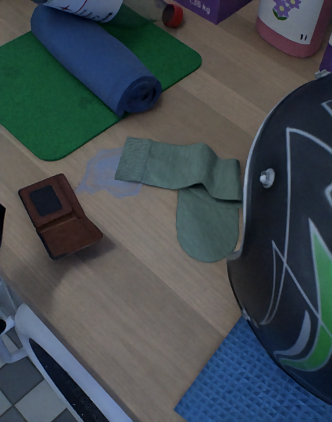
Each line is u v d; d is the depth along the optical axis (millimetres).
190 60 732
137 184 611
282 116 387
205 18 791
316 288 335
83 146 642
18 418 1319
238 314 523
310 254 333
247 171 395
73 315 517
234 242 567
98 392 718
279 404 472
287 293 358
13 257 551
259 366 491
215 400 472
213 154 628
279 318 379
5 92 685
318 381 391
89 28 676
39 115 663
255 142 400
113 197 599
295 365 407
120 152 638
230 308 526
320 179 331
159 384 481
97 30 678
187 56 736
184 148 639
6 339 1433
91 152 637
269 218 365
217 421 462
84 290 532
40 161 626
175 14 750
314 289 336
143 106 665
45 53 731
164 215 588
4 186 604
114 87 623
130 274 544
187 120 672
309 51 737
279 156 365
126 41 751
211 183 597
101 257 555
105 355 495
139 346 501
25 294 529
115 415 712
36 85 694
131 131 658
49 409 1333
